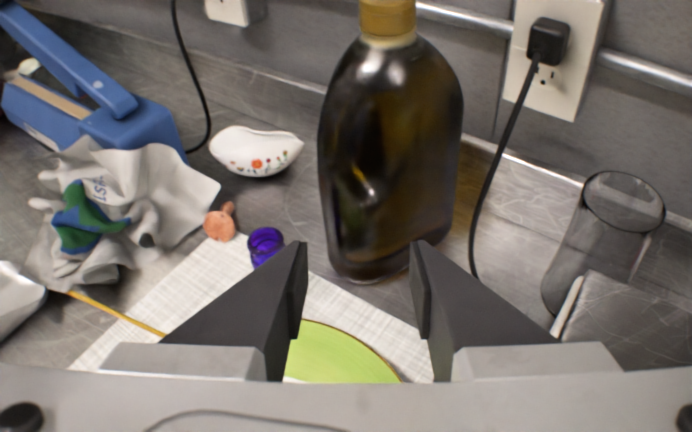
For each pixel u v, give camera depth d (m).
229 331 0.094
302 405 0.060
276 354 0.102
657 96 0.398
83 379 0.064
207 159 0.680
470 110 0.541
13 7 0.590
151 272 0.545
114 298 0.521
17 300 0.522
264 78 0.664
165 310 0.505
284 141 0.610
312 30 0.604
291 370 0.435
